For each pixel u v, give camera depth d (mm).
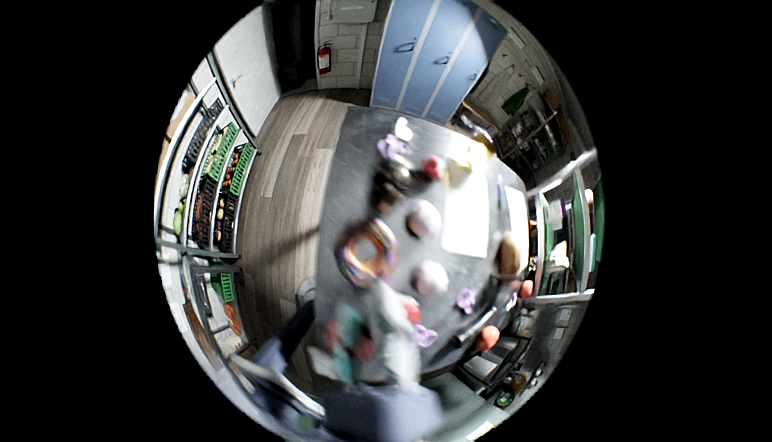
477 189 321
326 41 594
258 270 889
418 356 217
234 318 480
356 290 238
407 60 708
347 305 229
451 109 1156
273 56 472
